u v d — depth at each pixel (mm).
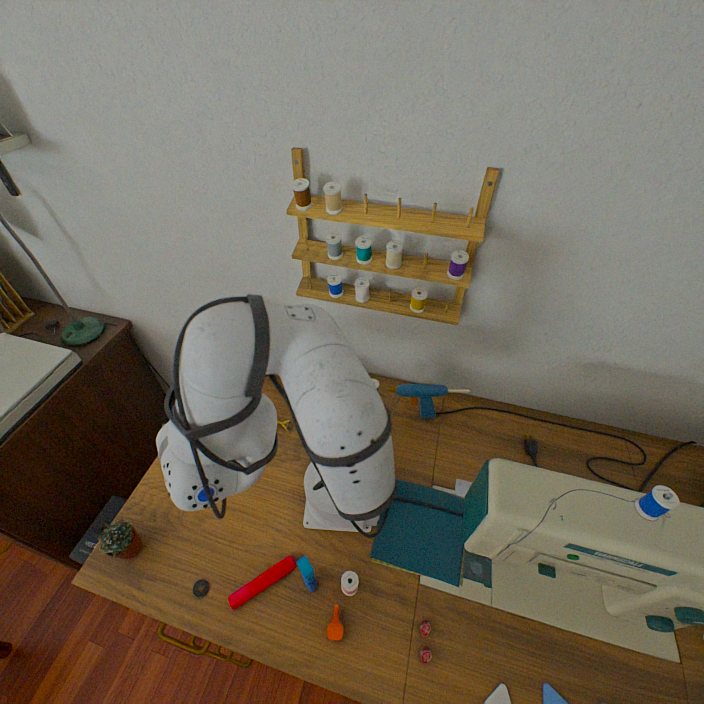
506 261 639
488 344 780
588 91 450
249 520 693
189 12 509
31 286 1130
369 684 530
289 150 610
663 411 770
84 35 569
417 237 656
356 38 479
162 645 1129
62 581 1247
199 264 856
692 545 446
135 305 1042
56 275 1050
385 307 714
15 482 857
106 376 1064
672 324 631
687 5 373
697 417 755
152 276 933
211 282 887
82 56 593
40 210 879
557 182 531
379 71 498
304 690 1058
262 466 462
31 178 814
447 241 645
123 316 1099
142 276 944
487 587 616
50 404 895
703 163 466
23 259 1042
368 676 536
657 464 764
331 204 592
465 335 780
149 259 892
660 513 452
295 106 559
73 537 1056
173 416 385
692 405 737
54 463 950
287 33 496
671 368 692
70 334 1018
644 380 729
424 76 488
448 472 761
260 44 514
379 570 634
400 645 561
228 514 700
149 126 648
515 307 698
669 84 424
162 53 557
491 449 797
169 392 388
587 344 709
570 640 564
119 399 1131
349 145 578
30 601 1204
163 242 839
